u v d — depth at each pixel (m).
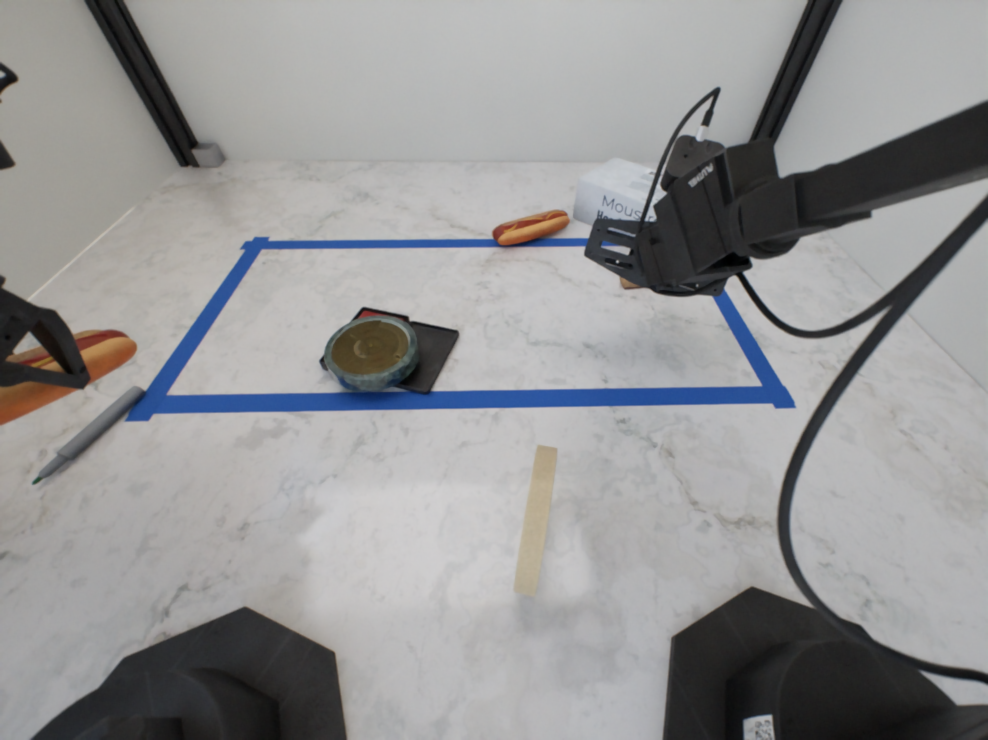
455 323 0.575
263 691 0.299
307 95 0.822
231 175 0.859
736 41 0.783
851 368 0.145
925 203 0.582
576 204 0.750
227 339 0.546
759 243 0.230
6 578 0.353
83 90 0.673
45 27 0.617
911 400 0.502
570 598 0.352
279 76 0.796
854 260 0.700
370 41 0.761
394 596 0.350
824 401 0.151
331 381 0.502
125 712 0.235
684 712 0.296
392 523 0.390
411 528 0.388
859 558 0.379
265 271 0.645
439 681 0.313
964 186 0.534
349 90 0.818
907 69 0.605
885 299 0.166
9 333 0.246
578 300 0.614
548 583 0.359
